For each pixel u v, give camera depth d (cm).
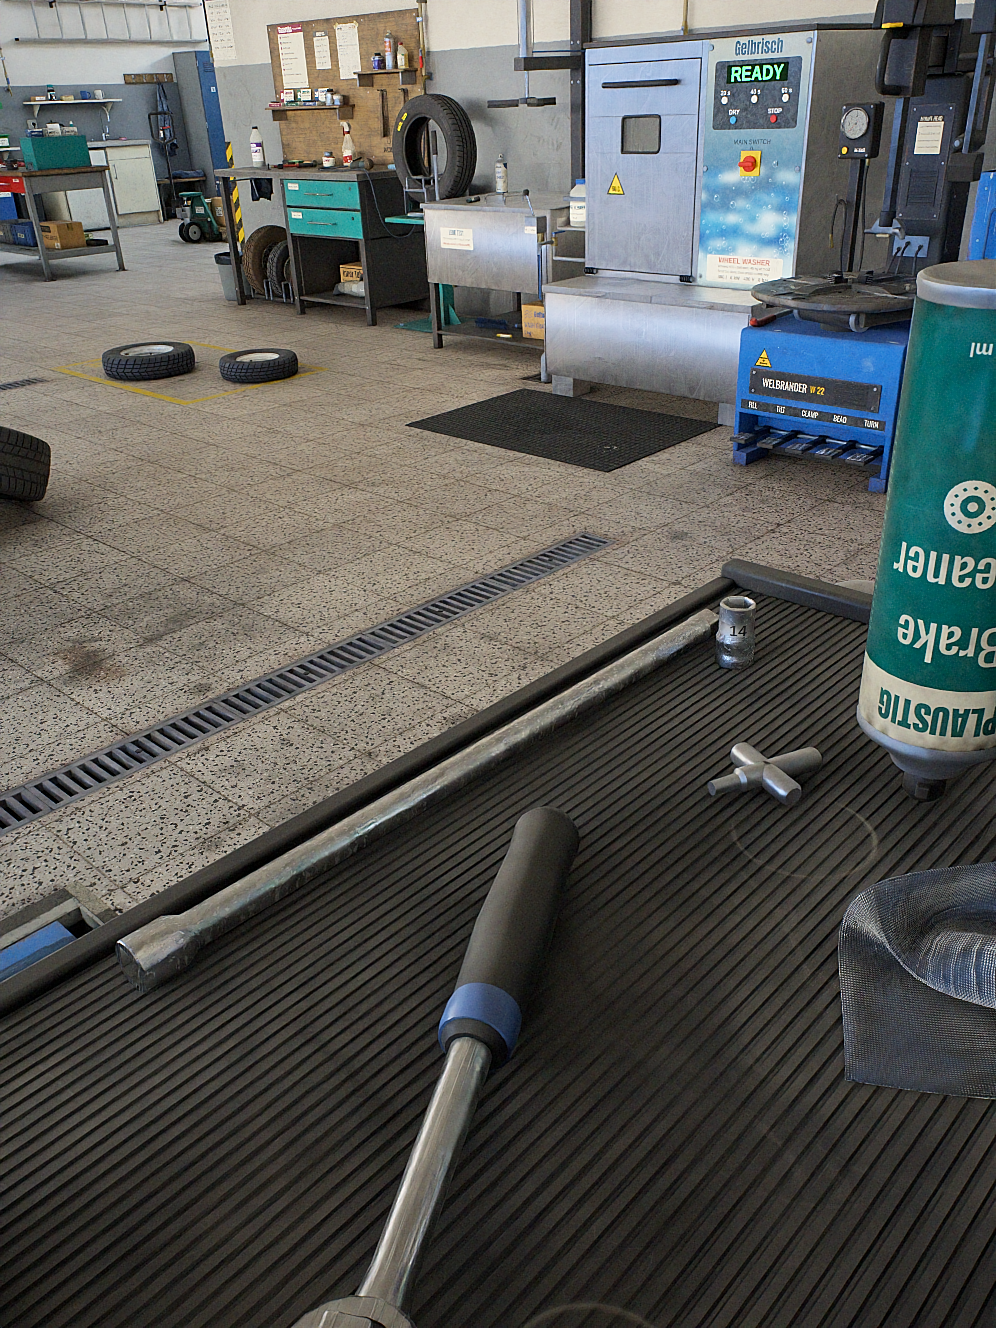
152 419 507.1
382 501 391.6
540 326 581.3
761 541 342.3
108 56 1287.3
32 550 361.9
